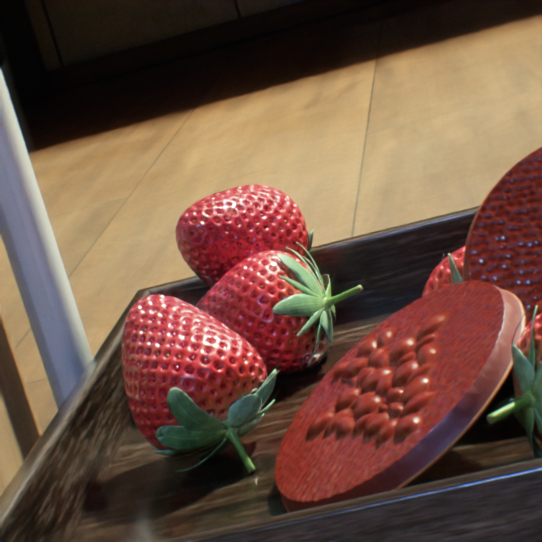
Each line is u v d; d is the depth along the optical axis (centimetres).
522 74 129.4
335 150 120.3
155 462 44.9
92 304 94.6
